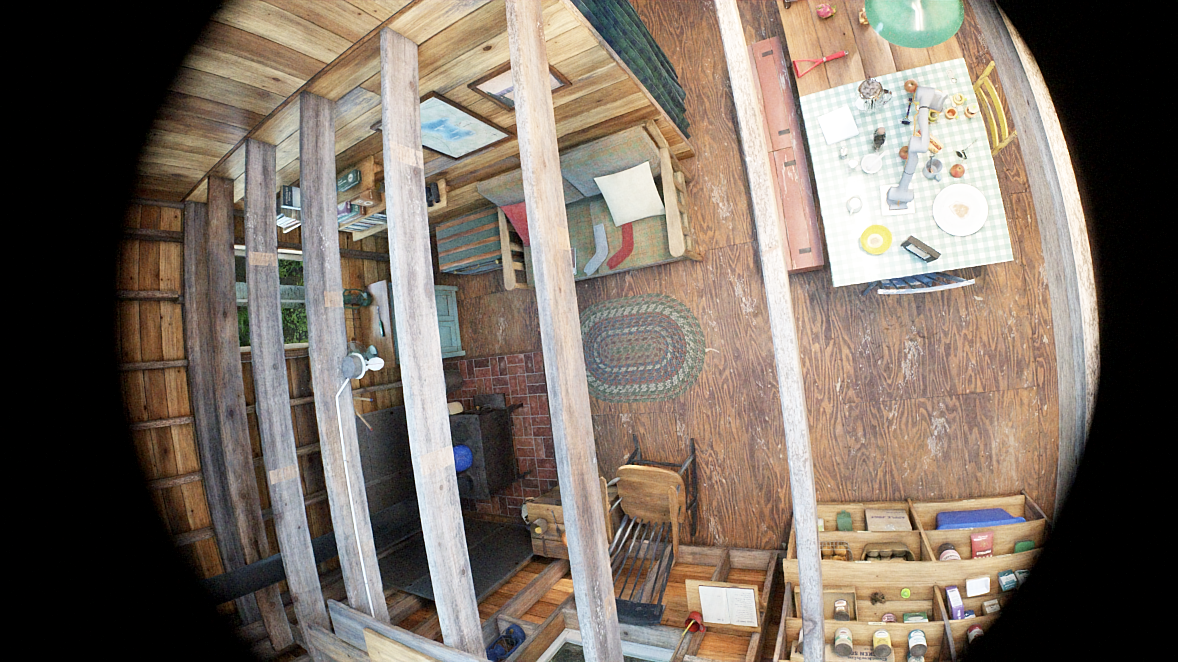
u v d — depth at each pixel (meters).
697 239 3.286
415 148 1.598
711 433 3.255
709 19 3.208
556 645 2.457
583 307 3.742
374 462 3.675
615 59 1.995
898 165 2.053
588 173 2.868
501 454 3.696
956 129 1.922
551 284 1.210
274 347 2.090
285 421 2.085
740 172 3.136
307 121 1.793
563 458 1.172
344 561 1.681
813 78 2.224
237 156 2.202
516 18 1.234
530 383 4.000
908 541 2.237
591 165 2.780
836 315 2.863
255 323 2.018
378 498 3.646
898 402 2.691
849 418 2.828
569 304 1.282
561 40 1.774
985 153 1.866
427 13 1.490
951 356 2.547
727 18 0.957
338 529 1.689
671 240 2.768
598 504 1.273
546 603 2.976
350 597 1.675
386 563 3.424
